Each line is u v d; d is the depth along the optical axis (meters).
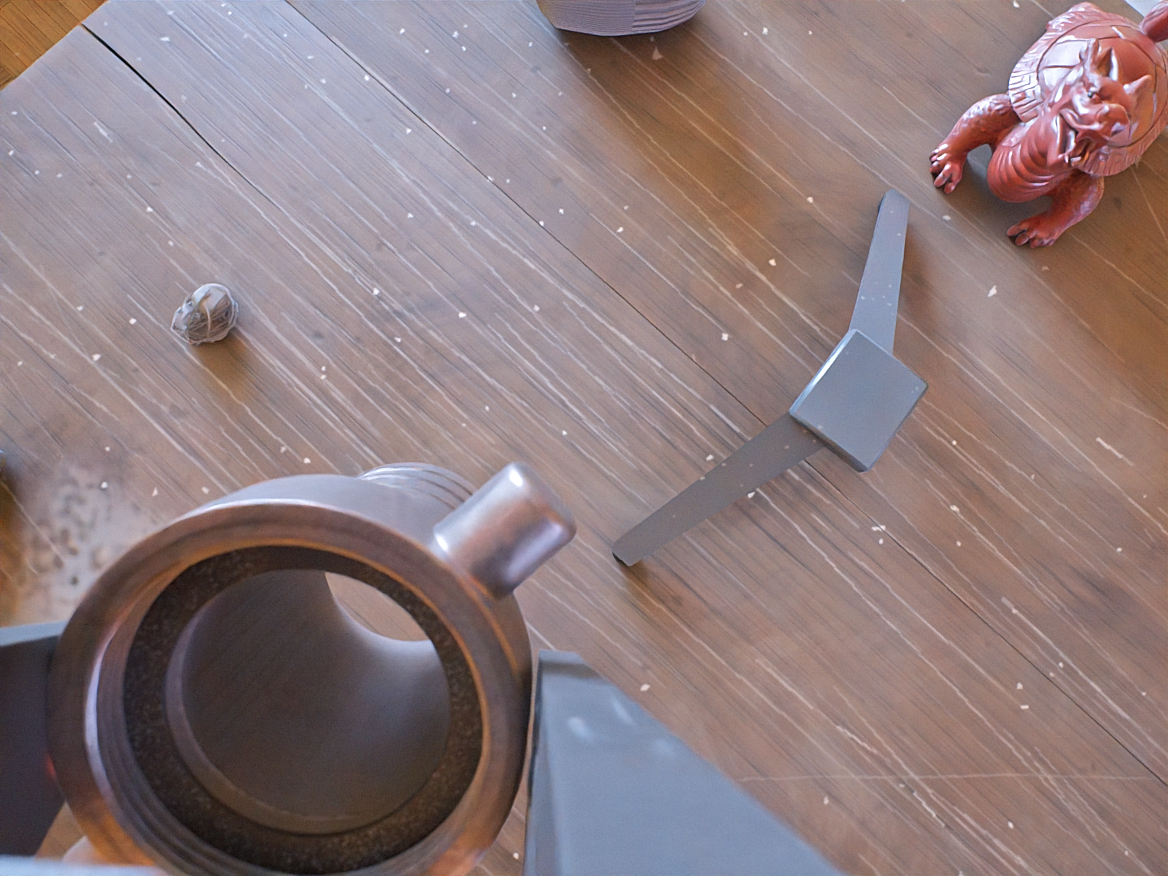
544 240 0.319
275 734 0.145
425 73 0.328
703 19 0.338
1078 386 0.318
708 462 0.307
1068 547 0.308
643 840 0.052
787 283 0.320
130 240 0.311
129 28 0.326
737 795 0.064
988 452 0.312
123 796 0.115
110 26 0.326
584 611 0.296
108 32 0.325
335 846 0.123
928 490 0.309
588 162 0.325
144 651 0.117
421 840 0.123
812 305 0.319
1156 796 0.294
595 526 0.301
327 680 0.172
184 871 0.116
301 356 0.307
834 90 0.335
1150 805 0.293
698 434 0.309
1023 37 0.343
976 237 0.327
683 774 0.069
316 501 0.108
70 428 0.299
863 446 0.264
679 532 0.285
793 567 0.302
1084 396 0.318
